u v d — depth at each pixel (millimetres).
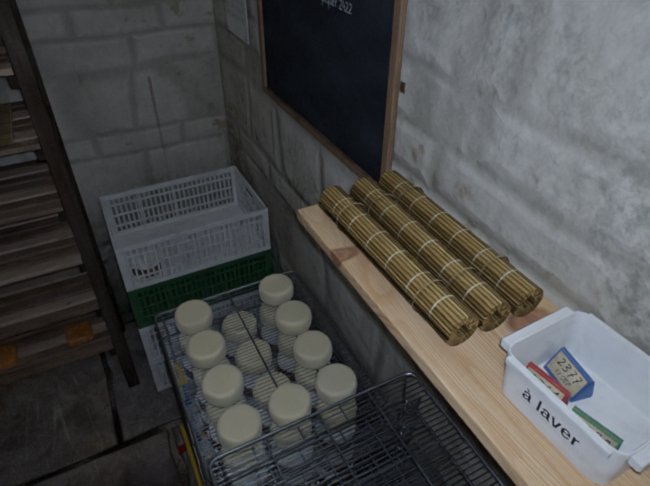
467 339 752
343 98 1257
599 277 738
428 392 1165
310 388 1523
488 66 819
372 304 831
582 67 673
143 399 2324
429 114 988
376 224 898
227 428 1266
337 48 1215
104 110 2087
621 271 702
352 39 1143
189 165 2392
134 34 1981
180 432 2193
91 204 2273
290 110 1563
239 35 1836
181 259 2119
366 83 1141
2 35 1417
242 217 2023
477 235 957
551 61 713
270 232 2228
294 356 1493
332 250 929
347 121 1271
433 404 1310
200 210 2377
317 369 1484
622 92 633
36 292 2106
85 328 2218
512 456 612
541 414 617
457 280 789
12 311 2023
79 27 1882
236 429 1264
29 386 2379
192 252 2156
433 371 713
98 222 2335
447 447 1308
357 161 1281
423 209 944
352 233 914
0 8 1382
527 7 726
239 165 2391
